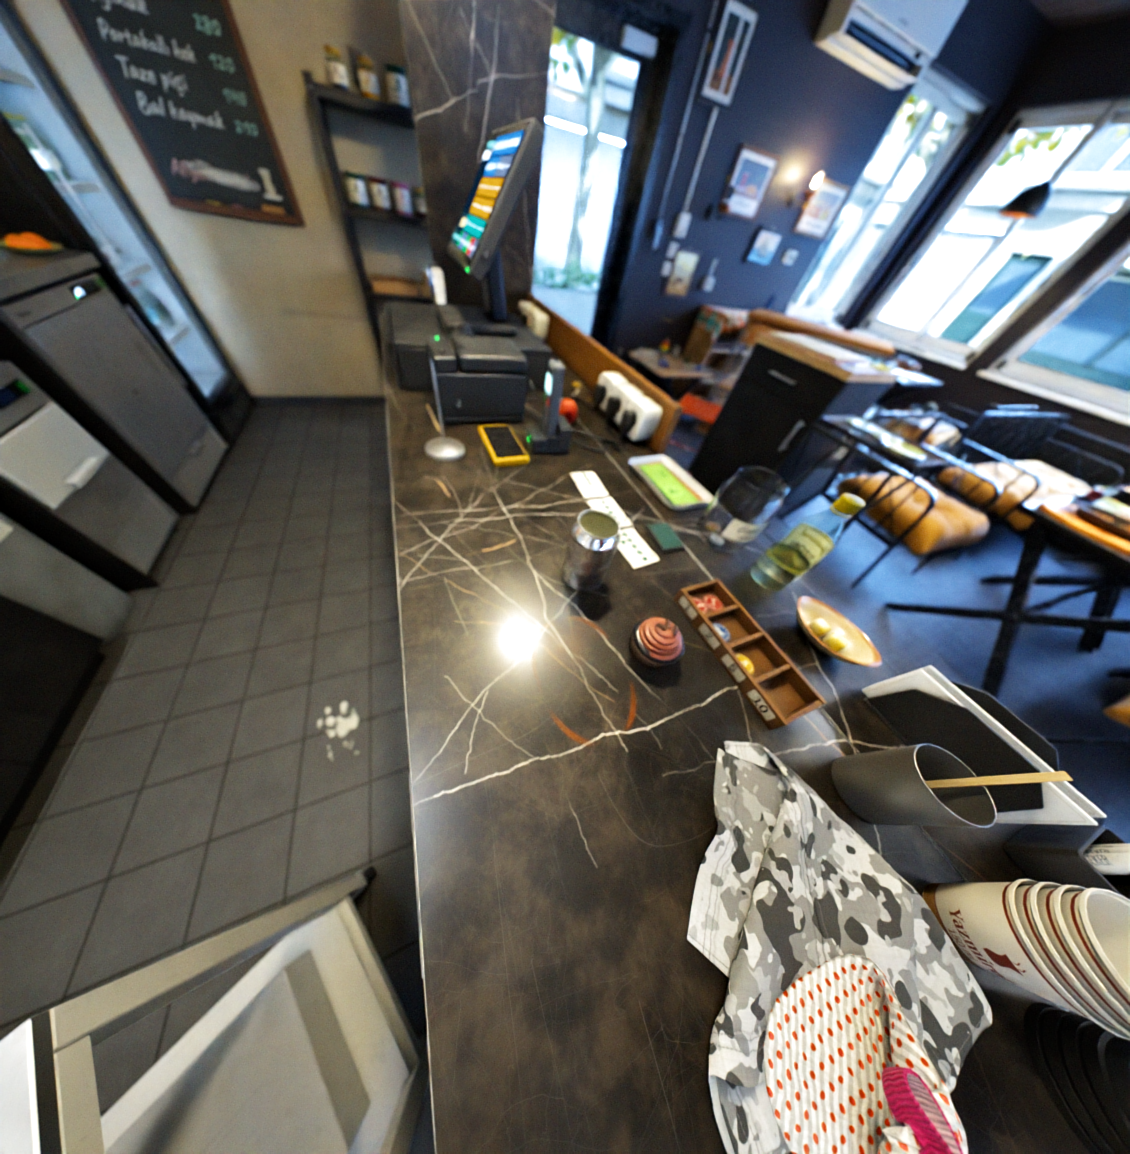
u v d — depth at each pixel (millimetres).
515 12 826
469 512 525
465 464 616
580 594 444
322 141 1420
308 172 1655
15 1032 238
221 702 1063
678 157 2100
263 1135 454
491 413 719
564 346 1093
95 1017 272
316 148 1610
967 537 1689
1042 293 2530
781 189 2435
